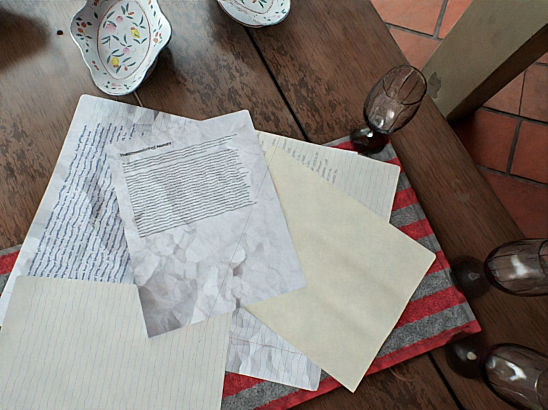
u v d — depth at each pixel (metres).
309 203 0.573
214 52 0.633
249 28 0.646
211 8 0.652
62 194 0.567
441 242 0.574
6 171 0.574
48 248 0.545
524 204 1.430
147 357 0.517
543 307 0.558
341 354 0.526
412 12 1.602
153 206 0.563
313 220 0.567
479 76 1.171
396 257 0.560
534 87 1.540
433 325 0.541
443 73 1.295
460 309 0.548
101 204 0.564
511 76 1.253
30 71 0.611
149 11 0.601
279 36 0.644
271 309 0.536
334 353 0.526
